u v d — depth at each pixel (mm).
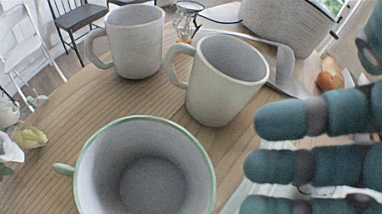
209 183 76
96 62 174
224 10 461
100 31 144
